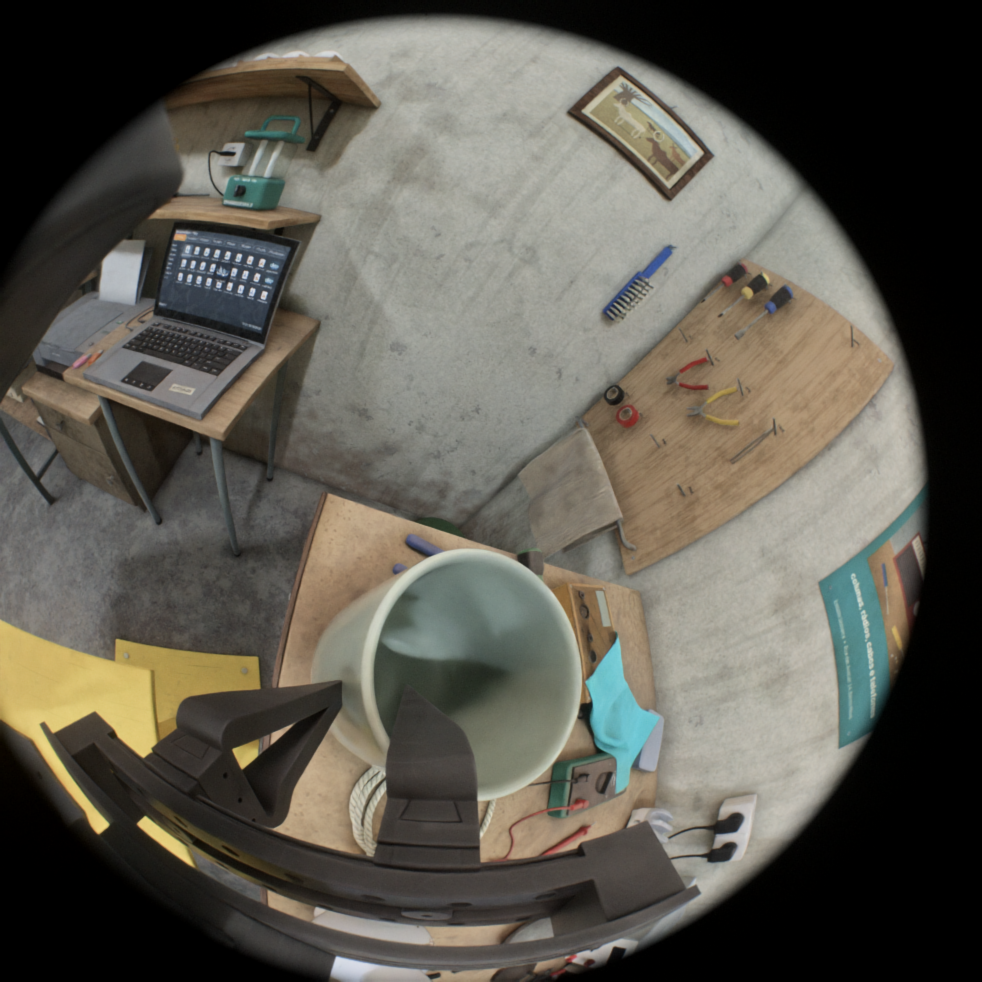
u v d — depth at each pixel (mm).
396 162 342
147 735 115
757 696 215
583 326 645
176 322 410
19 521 348
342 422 980
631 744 310
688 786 227
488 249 517
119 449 473
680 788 237
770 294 257
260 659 784
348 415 955
